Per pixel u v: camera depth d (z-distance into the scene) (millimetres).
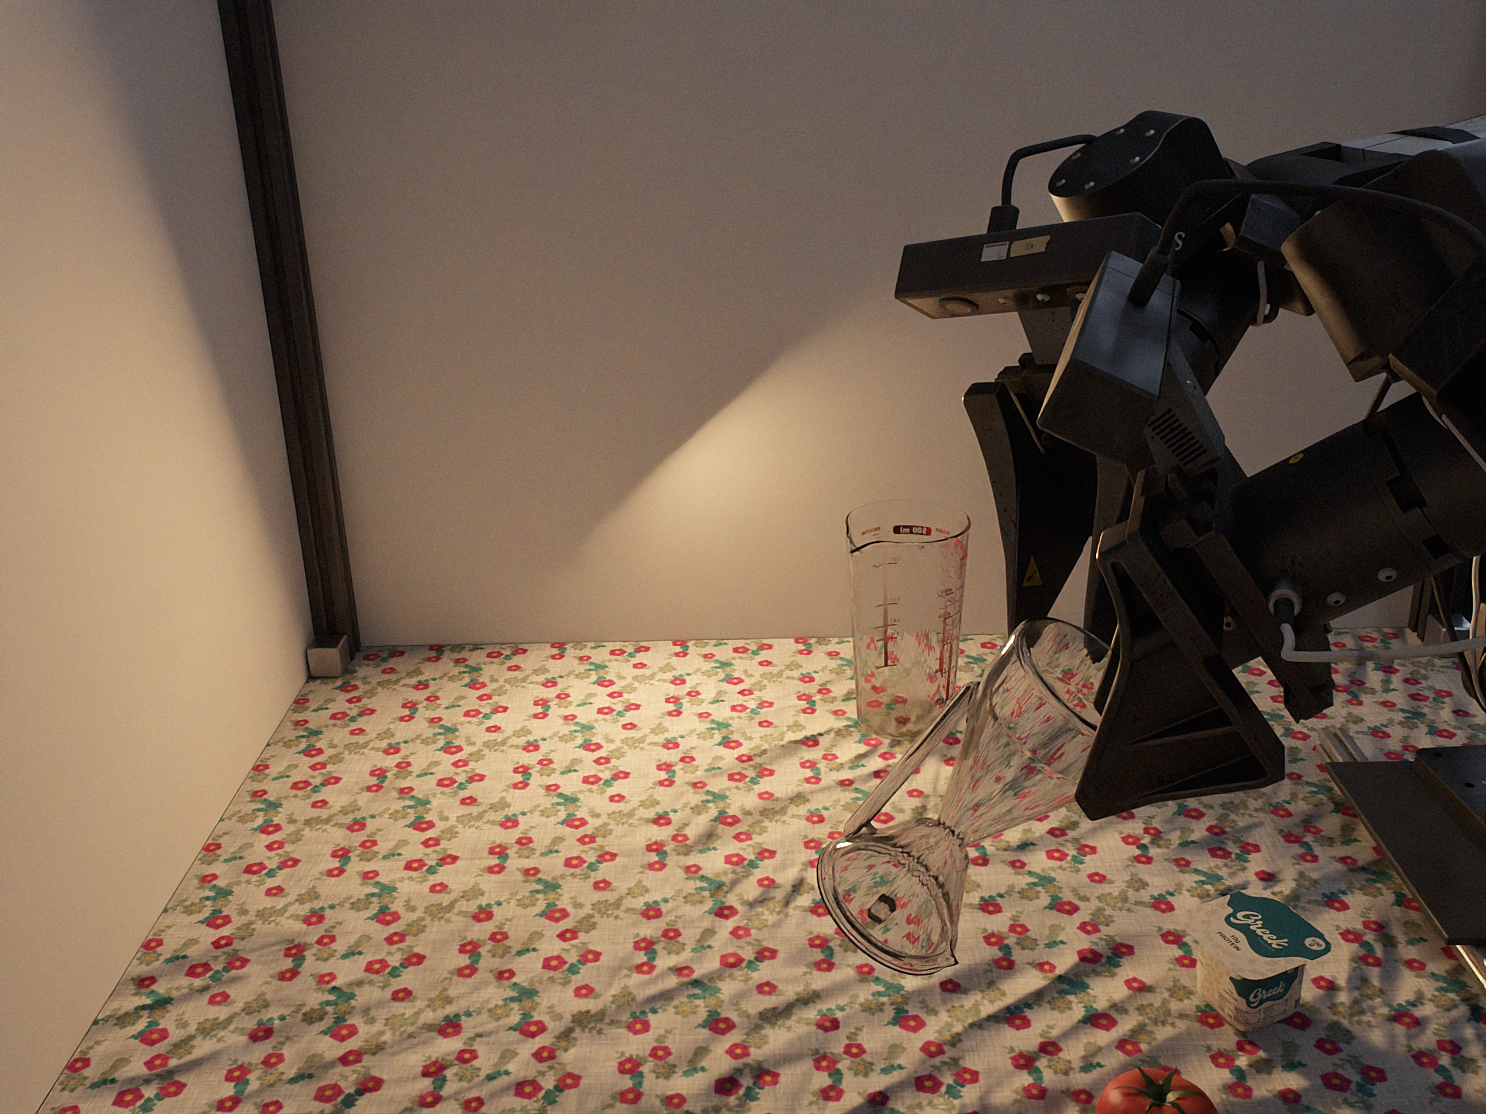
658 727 1164
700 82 1132
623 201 1166
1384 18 1111
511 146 1152
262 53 1100
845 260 1182
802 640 1302
